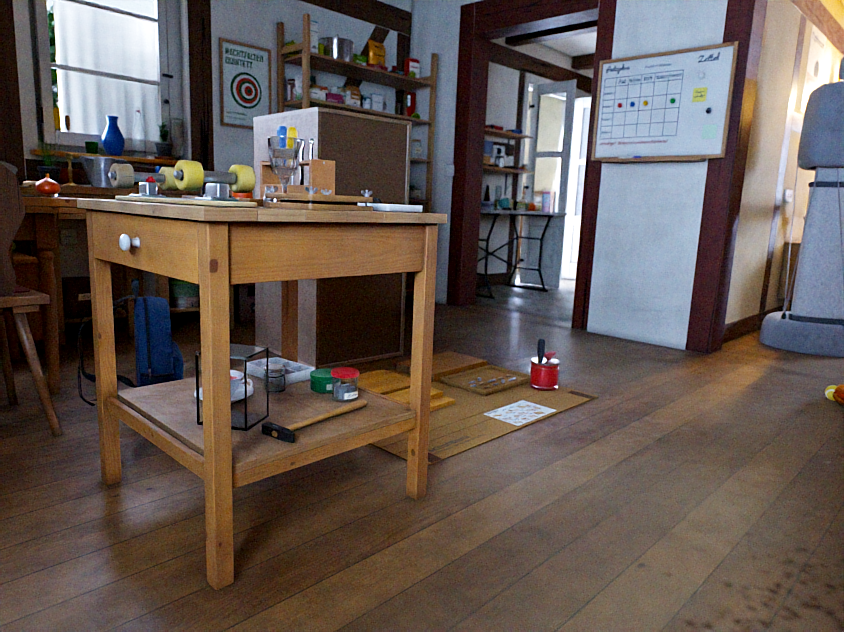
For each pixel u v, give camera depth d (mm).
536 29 4211
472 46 4408
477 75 4490
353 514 1527
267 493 1617
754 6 3131
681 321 3554
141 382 2032
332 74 4340
